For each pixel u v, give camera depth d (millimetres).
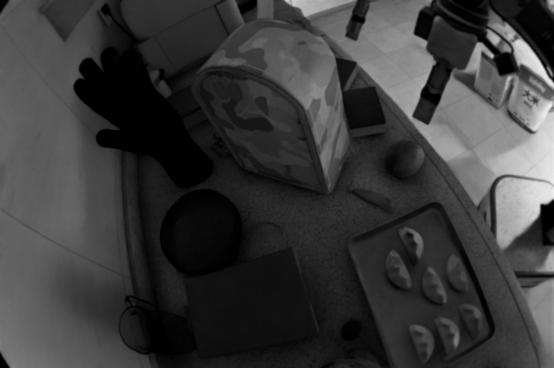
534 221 833
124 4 586
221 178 587
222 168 599
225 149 606
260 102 347
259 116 370
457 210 432
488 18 210
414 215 441
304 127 361
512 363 273
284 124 368
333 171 483
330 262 453
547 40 177
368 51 1883
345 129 487
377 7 2167
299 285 388
